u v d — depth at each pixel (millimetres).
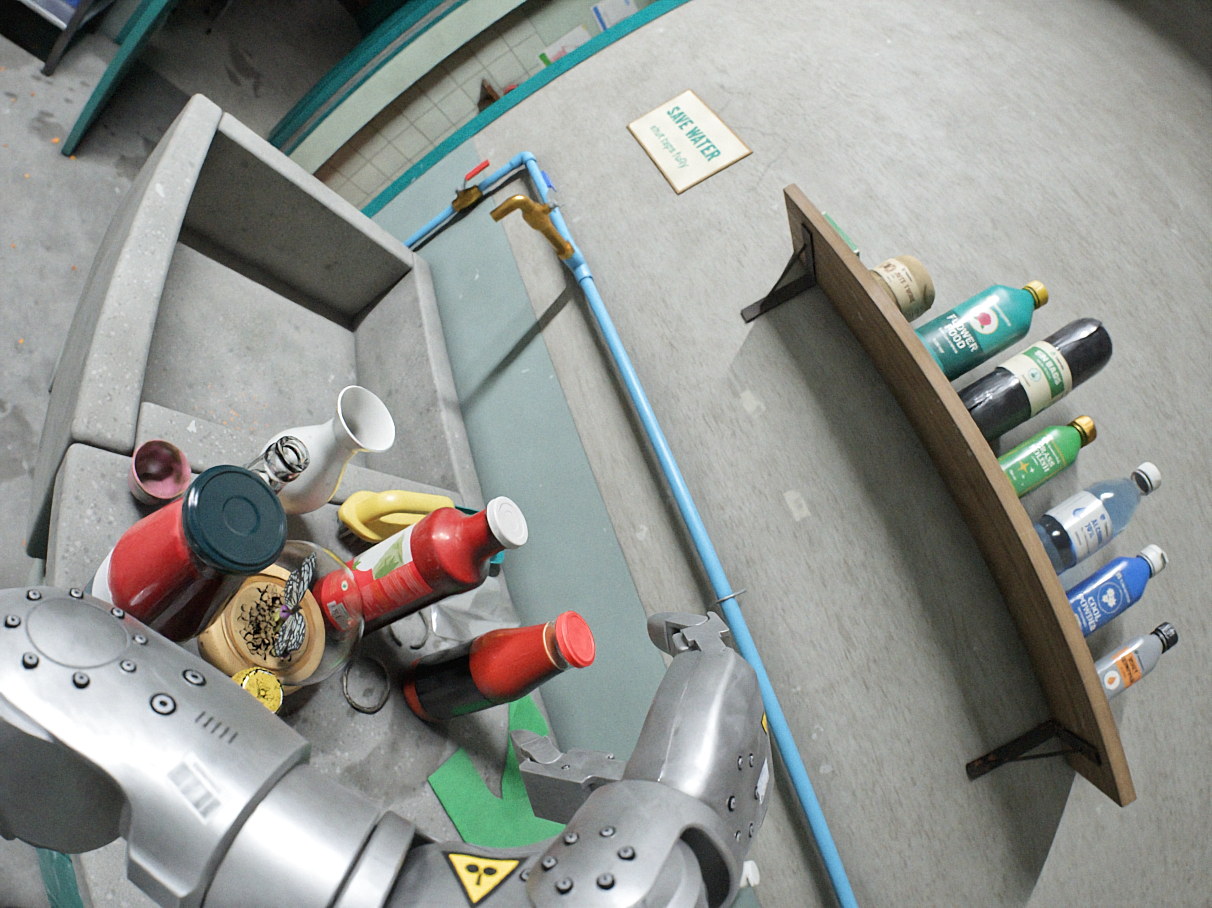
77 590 101
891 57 736
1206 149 424
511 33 1874
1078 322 426
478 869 109
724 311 750
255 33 2126
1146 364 454
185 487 334
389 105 1971
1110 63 529
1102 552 439
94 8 845
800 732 547
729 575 643
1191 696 325
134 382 352
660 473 724
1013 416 444
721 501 676
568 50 2036
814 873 477
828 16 823
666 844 110
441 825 419
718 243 786
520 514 416
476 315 971
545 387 849
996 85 632
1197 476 390
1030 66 607
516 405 865
